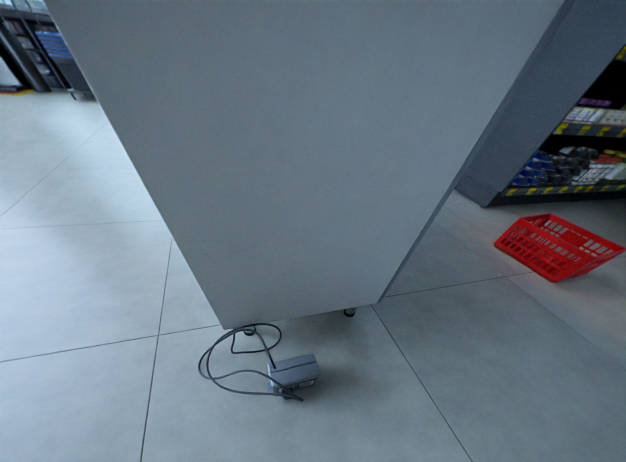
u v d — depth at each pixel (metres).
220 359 0.573
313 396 0.532
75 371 0.522
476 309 0.779
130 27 0.152
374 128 0.247
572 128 1.088
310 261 0.403
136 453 0.431
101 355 0.553
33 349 0.548
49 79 2.659
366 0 0.170
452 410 0.538
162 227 0.945
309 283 0.459
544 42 0.223
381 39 0.190
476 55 0.217
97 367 0.533
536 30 0.213
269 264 0.381
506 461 0.476
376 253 0.436
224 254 0.337
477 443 0.495
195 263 0.337
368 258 0.442
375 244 0.412
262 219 0.305
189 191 0.250
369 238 0.394
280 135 0.229
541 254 1.050
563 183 1.407
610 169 1.390
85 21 0.146
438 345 0.662
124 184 1.177
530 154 1.120
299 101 0.210
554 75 0.987
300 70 0.192
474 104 0.254
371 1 0.171
